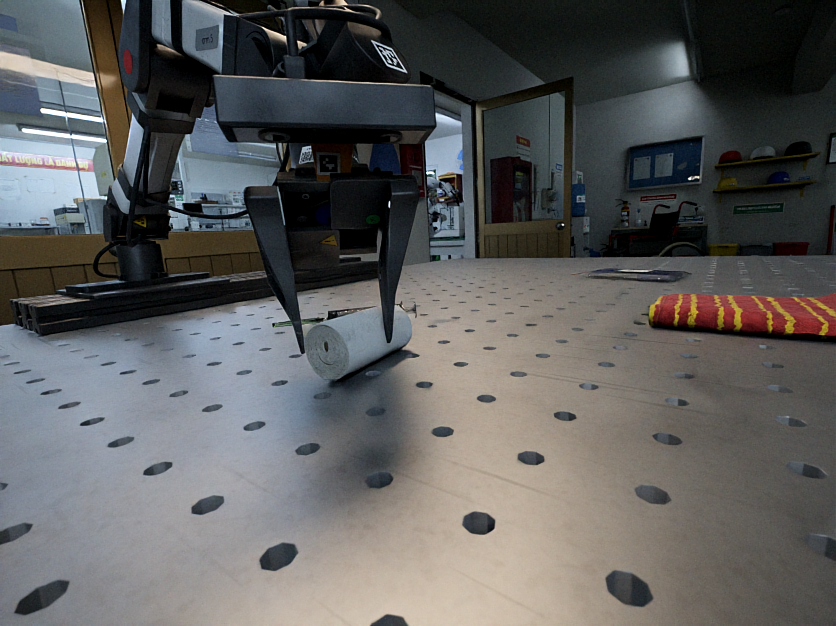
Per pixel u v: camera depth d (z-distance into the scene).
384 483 0.187
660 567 0.127
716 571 0.125
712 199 5.333
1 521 0.166
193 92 0.512
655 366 0.302
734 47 4.310
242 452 0.210
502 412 0.240
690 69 4.863
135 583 0.132
